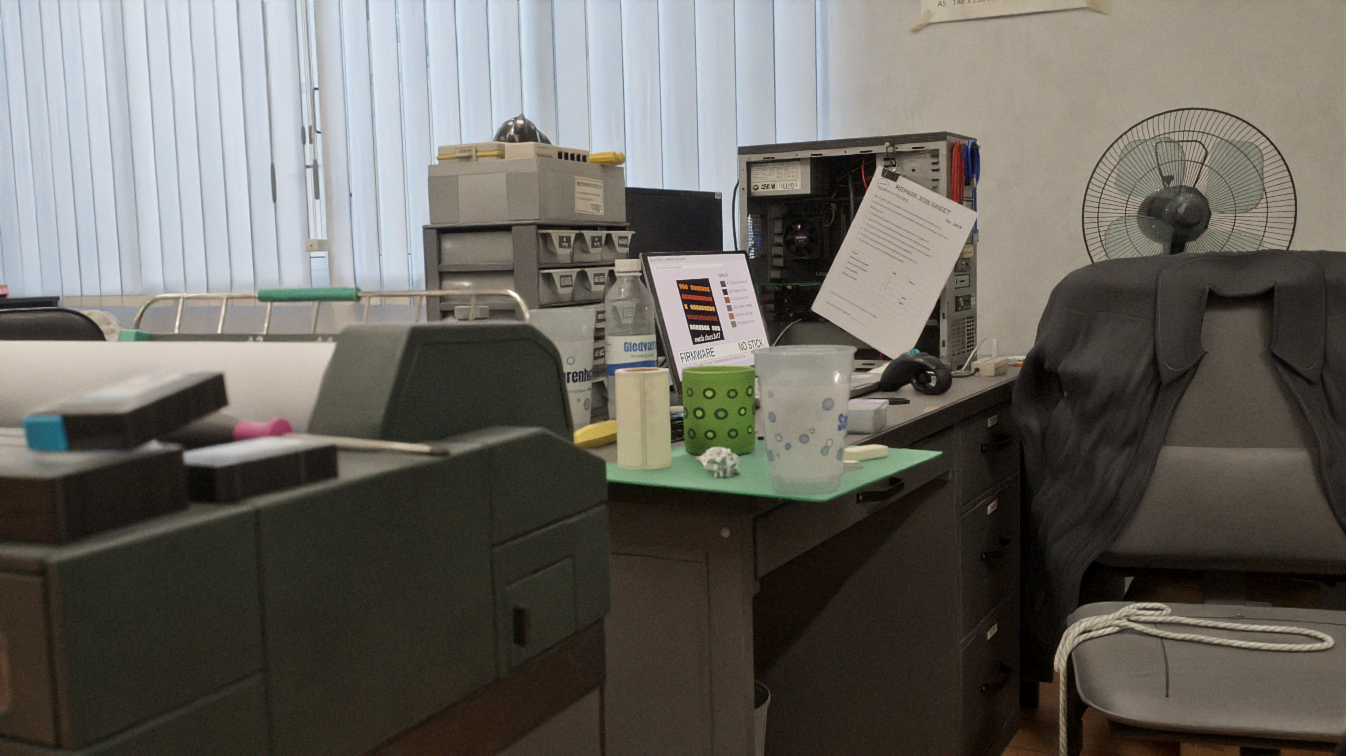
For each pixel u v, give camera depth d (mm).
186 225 4297
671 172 3377
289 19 3984
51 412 595
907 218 2255
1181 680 1530
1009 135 2991
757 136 3234
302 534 664
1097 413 1909
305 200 4043
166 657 583
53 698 542
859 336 2315
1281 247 2733
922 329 2251
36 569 536
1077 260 2946
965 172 2303
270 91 4042
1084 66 2891
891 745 2056
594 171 1782
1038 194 2973
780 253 2546
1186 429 1895
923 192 2230
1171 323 1876
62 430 594
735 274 2179
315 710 676
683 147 3341
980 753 2129
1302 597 2498
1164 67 2808
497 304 1668
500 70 3609
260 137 4092
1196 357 1869
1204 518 1876
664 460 1341
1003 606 2249
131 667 565
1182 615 1770
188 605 594
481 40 3617
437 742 784
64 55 4508
